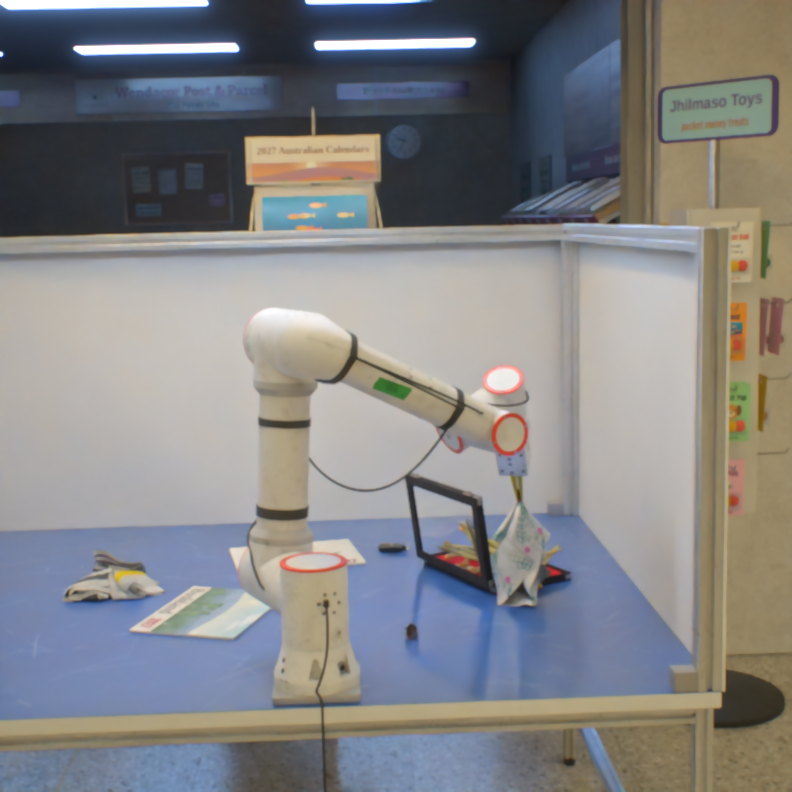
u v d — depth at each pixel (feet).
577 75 23.679
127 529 10.876
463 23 27.443
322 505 11.005
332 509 11.014
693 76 13.120
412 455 10.977
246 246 10.531
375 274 10.742
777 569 13.905
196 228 34.223
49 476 10.863
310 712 6.807
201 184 34.019
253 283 10.707
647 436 8.412
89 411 10.799
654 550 8.312
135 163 33.883
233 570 9.519
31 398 10.762
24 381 10.739
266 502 7.231
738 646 14.016
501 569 8.537
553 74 26.873
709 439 6.694
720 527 6.762
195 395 10.820
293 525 7.243
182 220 34.138
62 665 7.551
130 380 10.778
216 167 33.971
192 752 11.785
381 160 34.134
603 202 15.580
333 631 6.877
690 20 13.039
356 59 33.209
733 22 13.057
